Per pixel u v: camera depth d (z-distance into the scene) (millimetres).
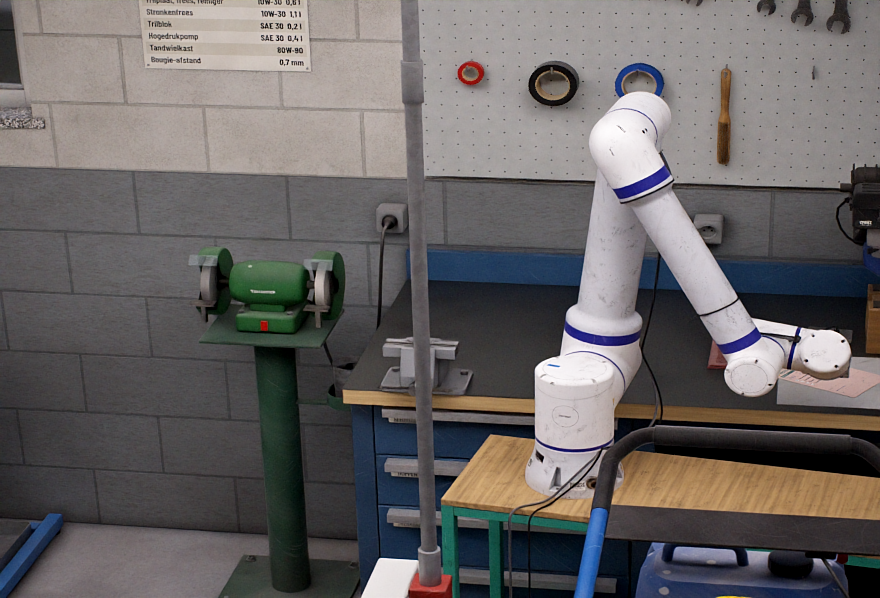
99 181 5245
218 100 5086
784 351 4048
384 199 5126
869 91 4761
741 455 5270
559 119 4927
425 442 3145
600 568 4671
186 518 5664
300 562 5275
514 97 4922
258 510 5609
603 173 3897
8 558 5430
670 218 3895
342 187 5132
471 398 4486
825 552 2972
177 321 5389
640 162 3853
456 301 5033
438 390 4399
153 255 5314
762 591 3038
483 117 4959
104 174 5234
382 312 5269
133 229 5290
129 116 5149
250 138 5117
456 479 4199
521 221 5087
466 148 5003
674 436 3207
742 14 4733
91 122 5175
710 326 3969
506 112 4943
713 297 3935
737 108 4835
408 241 5166
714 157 4900
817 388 4467
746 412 4382
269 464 5144
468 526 4644
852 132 4812
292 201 5174
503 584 4561
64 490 5694
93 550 5576
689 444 3209
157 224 5271
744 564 3094
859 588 4903
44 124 5198
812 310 4919
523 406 4472
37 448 5647
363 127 5049
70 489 5689
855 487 4121
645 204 3888
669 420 4479
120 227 5294
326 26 4949
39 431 5621
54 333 5472
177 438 5552
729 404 4401
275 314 4938
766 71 4783
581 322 4171
